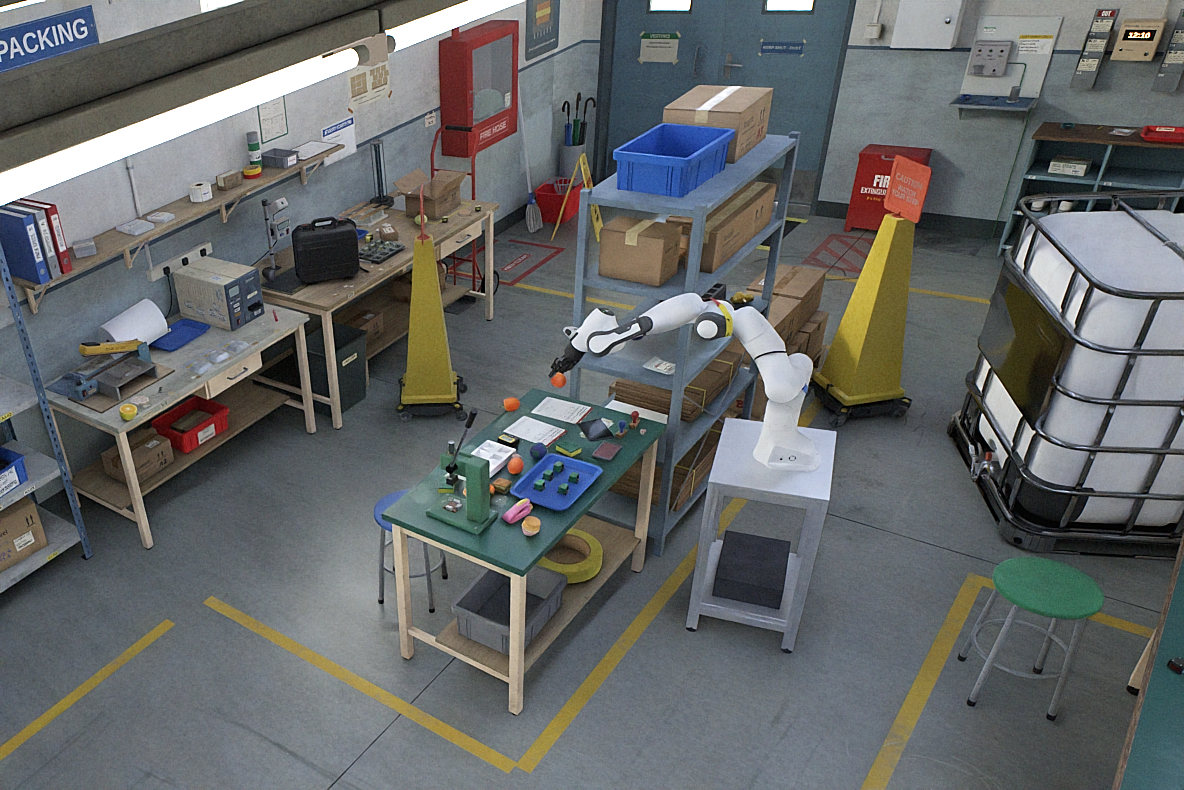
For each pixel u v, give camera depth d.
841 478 4.626
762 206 3.983
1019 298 4.070
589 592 3.919
